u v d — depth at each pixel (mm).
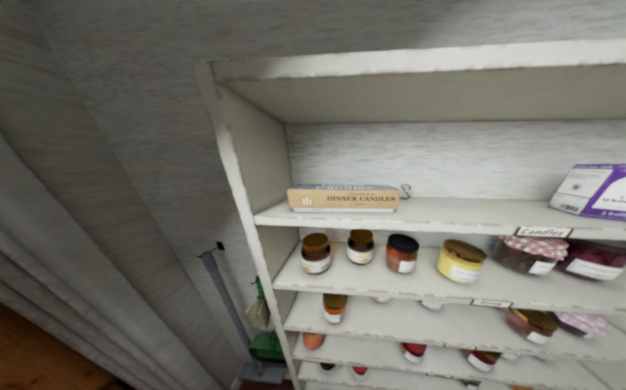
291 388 819
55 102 287
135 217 401
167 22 250
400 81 142
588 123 258
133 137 340
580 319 297
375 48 242
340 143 307
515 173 302
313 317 346
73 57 284
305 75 135
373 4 221
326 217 203
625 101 182
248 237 224
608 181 191
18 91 255
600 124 258
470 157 297
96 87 303
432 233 379
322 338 405
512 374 355
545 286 264
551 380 345
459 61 122
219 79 143
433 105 199
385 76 135
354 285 263
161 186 390
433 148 296
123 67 284
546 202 295
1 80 242
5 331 291
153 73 283
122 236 379
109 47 272
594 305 229
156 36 260
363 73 131
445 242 290
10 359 296
